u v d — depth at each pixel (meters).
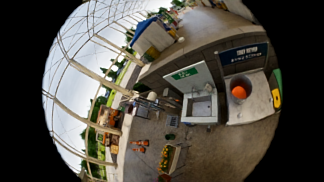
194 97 0.907
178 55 0.850
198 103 0.956
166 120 2.019
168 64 0.997
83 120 2.569
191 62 0.885
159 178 0.784
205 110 0.839
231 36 0.356
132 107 2.586
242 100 0.309
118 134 4.070
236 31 0.294
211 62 0.777
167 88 1.560
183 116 0.903
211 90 0.688
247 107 0.316
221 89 1.229
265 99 0.159
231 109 0.435
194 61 0.855
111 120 5.682
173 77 0.754
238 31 0.273
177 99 1.711
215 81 1.078
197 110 0.924
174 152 0.981
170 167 0.843
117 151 3.721
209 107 0.814
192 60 0.850
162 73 1.240
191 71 0.612
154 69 1.188
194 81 0.734
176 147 0.995
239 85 0.416
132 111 2.548
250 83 0.261
